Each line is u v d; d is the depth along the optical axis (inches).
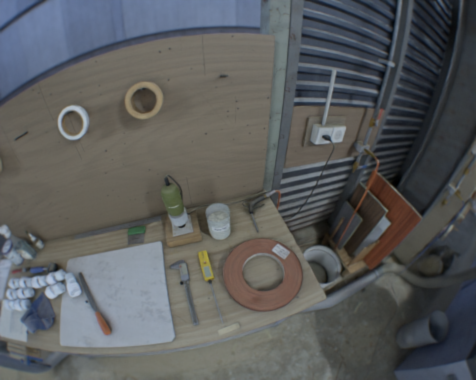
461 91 21.37
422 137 48.23
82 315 18.60
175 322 20.61
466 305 26.92
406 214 37.41
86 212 27.13
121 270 24.76
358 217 48.17
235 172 32.39
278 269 26.38
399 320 42.21
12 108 11.28
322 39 23.36
